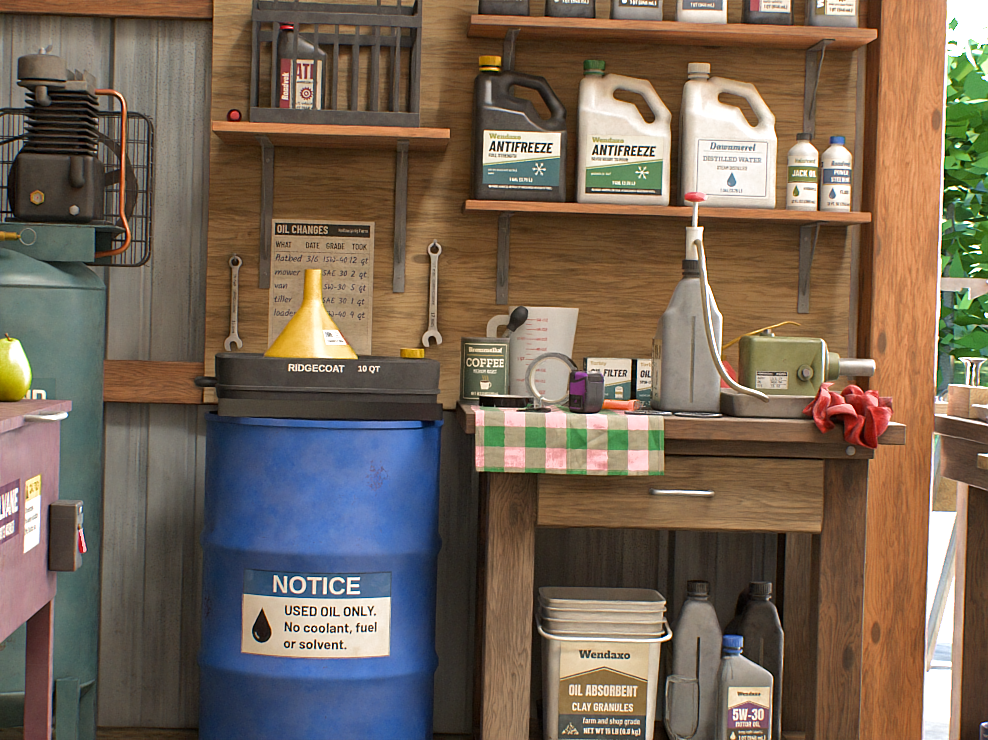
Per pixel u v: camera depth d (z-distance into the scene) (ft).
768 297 15.286
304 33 15.009
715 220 14.996
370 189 15.133
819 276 15.298
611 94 14.814
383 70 15.115
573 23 14.447
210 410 14.373
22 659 13.488
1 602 9.286
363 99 15.114
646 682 13.884
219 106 15.068
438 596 15.414
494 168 14.608
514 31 14.624
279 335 14.143
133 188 14.448
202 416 15.300
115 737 15.207
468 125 15.153
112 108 15.222
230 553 13.677
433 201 15.156
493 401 14.108
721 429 13.368
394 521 13.675
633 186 14.675
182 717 15.361
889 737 15.002
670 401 13.858
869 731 14.994
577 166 14.722
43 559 10.408
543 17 14.439
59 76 13.472
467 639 15.435
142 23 15.205
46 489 10.441
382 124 14.011
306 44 14.668
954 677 14.935
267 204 15.089
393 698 13.727
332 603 13.515
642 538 15.471
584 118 14.669
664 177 14.685
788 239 15.281
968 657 14.747
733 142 14.675
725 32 14.497
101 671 15.316
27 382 10.529
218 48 15.057
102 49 15.258
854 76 15.271
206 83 15.237
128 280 15.249
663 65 15.206
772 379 14.174
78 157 13.629
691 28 14.485
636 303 15.243
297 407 13.667
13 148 14.404
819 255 15.294
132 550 15.303
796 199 14.758
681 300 13.846
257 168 15.092
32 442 9.987
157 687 15.338
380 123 14.010
